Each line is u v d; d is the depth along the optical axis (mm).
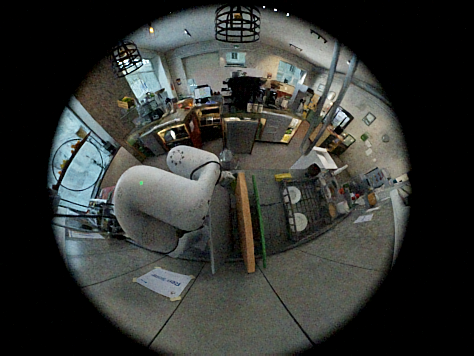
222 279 232
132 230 73
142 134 1297
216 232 306
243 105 963
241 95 817
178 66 1524
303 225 445
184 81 2431
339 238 223
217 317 65
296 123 1458
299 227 463
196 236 412
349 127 1200
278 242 489
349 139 1416
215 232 299
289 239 482
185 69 1862
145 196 80
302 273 160
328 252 187
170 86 2241
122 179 70
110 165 888
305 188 622
